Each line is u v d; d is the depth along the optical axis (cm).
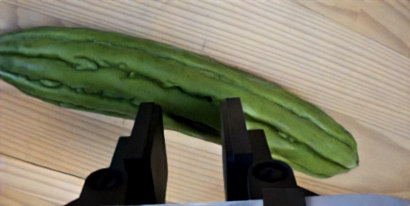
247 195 10.4
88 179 10.5
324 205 6.8
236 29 18.6
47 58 14.7
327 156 18.1
